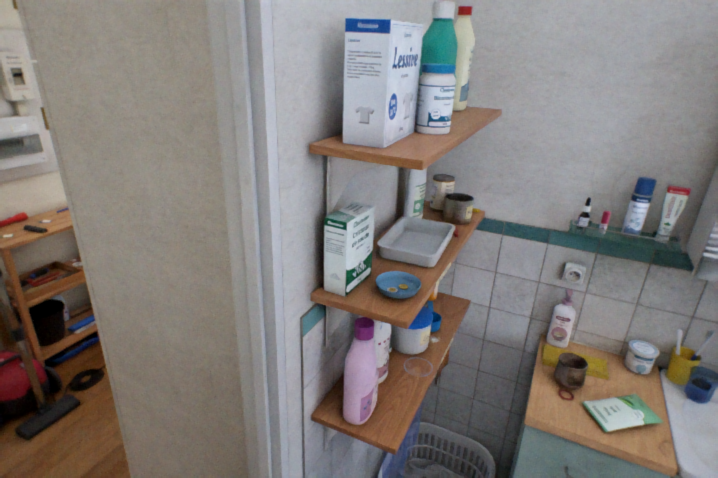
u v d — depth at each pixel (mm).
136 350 1267
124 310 1222
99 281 1222
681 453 1229
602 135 1394
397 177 1400
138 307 1190
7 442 2220
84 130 1032
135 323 1222
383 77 814
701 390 1455
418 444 2168
